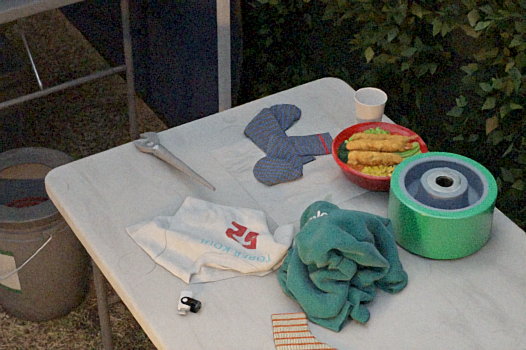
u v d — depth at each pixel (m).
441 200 1.980
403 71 2.724
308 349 1.818
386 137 2.195
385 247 1.929
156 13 3.339
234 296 1.927
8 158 2.857
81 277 2.907
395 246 1.928
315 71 3.166
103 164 2.233
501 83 2.265
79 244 2.835
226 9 2.825
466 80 2.352
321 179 2.193
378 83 2.754
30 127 3.629
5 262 2.758
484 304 1.909
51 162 2.844
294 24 3.183
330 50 3.051
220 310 1.899
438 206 1.988
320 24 3.051
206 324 1.871
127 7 3.045
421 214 1.946
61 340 2.851
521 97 2.288
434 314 1.890
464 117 2.597
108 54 3.831
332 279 1.884
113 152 2.265
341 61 3.018
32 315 2.881
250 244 2.017
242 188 2.171
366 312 1.874
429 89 2.688
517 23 2.128
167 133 2.319
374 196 2.151
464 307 1.903
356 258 1.869
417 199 2.025
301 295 1.876
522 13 2.150
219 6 2.821
